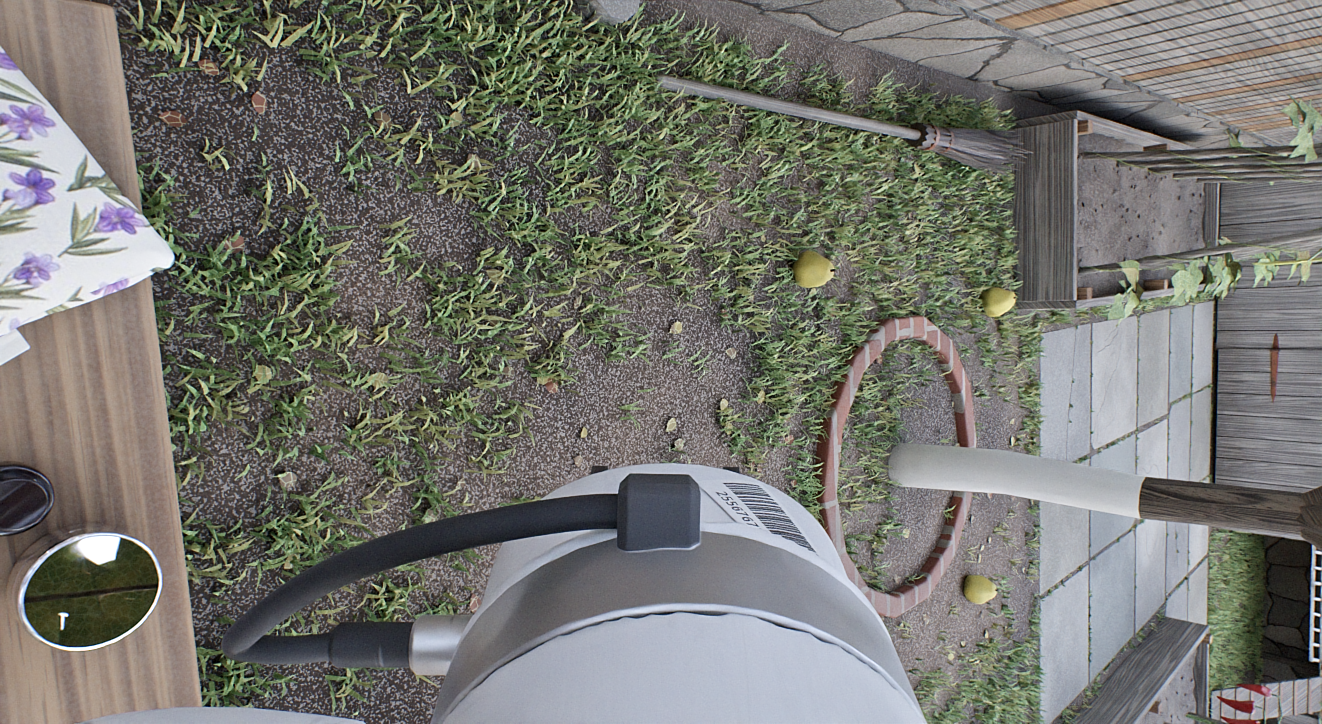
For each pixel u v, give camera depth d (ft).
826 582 0.415
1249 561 19.049
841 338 6.961
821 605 0.389
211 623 3.590
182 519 3.492
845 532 7.137
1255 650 20.346
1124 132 9.884
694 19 5.546
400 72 4.049
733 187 5.902
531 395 4.740
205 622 3.573
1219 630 17.658
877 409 7.307
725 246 5.869
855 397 7.155
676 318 5.550
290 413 3.768
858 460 7.215
